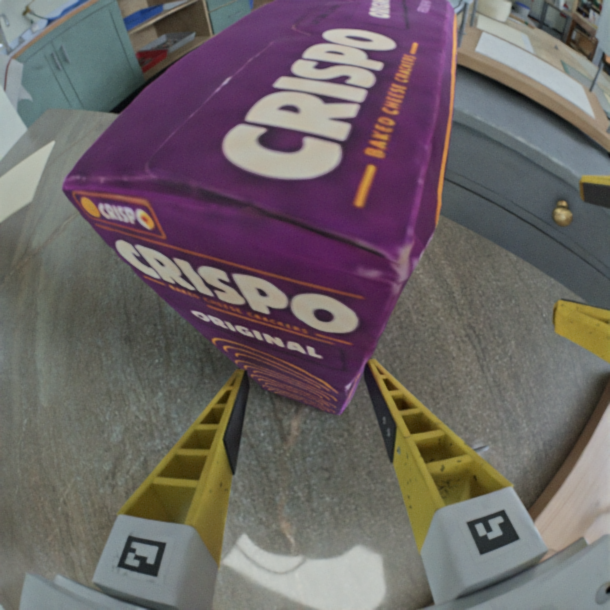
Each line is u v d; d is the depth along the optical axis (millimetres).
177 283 70
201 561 56
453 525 53
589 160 298
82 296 278
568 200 340
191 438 95
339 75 51
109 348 257
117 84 1399
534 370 233
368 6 72
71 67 1033
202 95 51
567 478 174
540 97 303
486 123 318
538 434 211
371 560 186
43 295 282
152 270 69
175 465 84
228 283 58
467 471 73
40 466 212
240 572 185
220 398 118
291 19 67
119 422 232
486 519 51
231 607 170
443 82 54
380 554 188
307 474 215
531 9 2892
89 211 51
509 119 319
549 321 248
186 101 51
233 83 51
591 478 169
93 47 1069
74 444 223
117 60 1278
